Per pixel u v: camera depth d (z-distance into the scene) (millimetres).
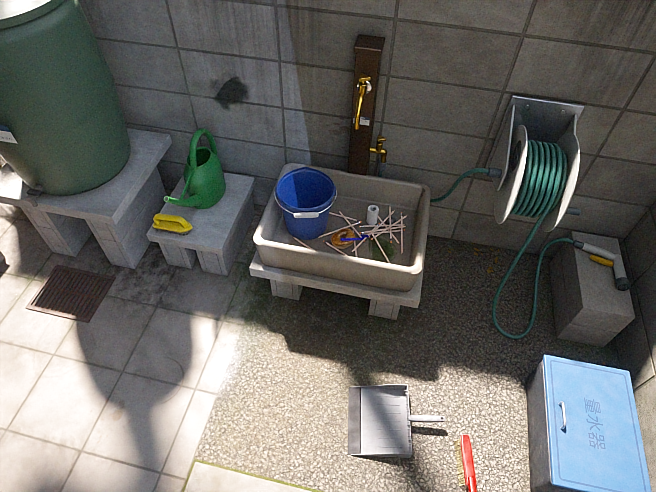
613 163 1675
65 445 1574
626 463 1387
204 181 1861
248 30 1595
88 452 1561
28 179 1657
